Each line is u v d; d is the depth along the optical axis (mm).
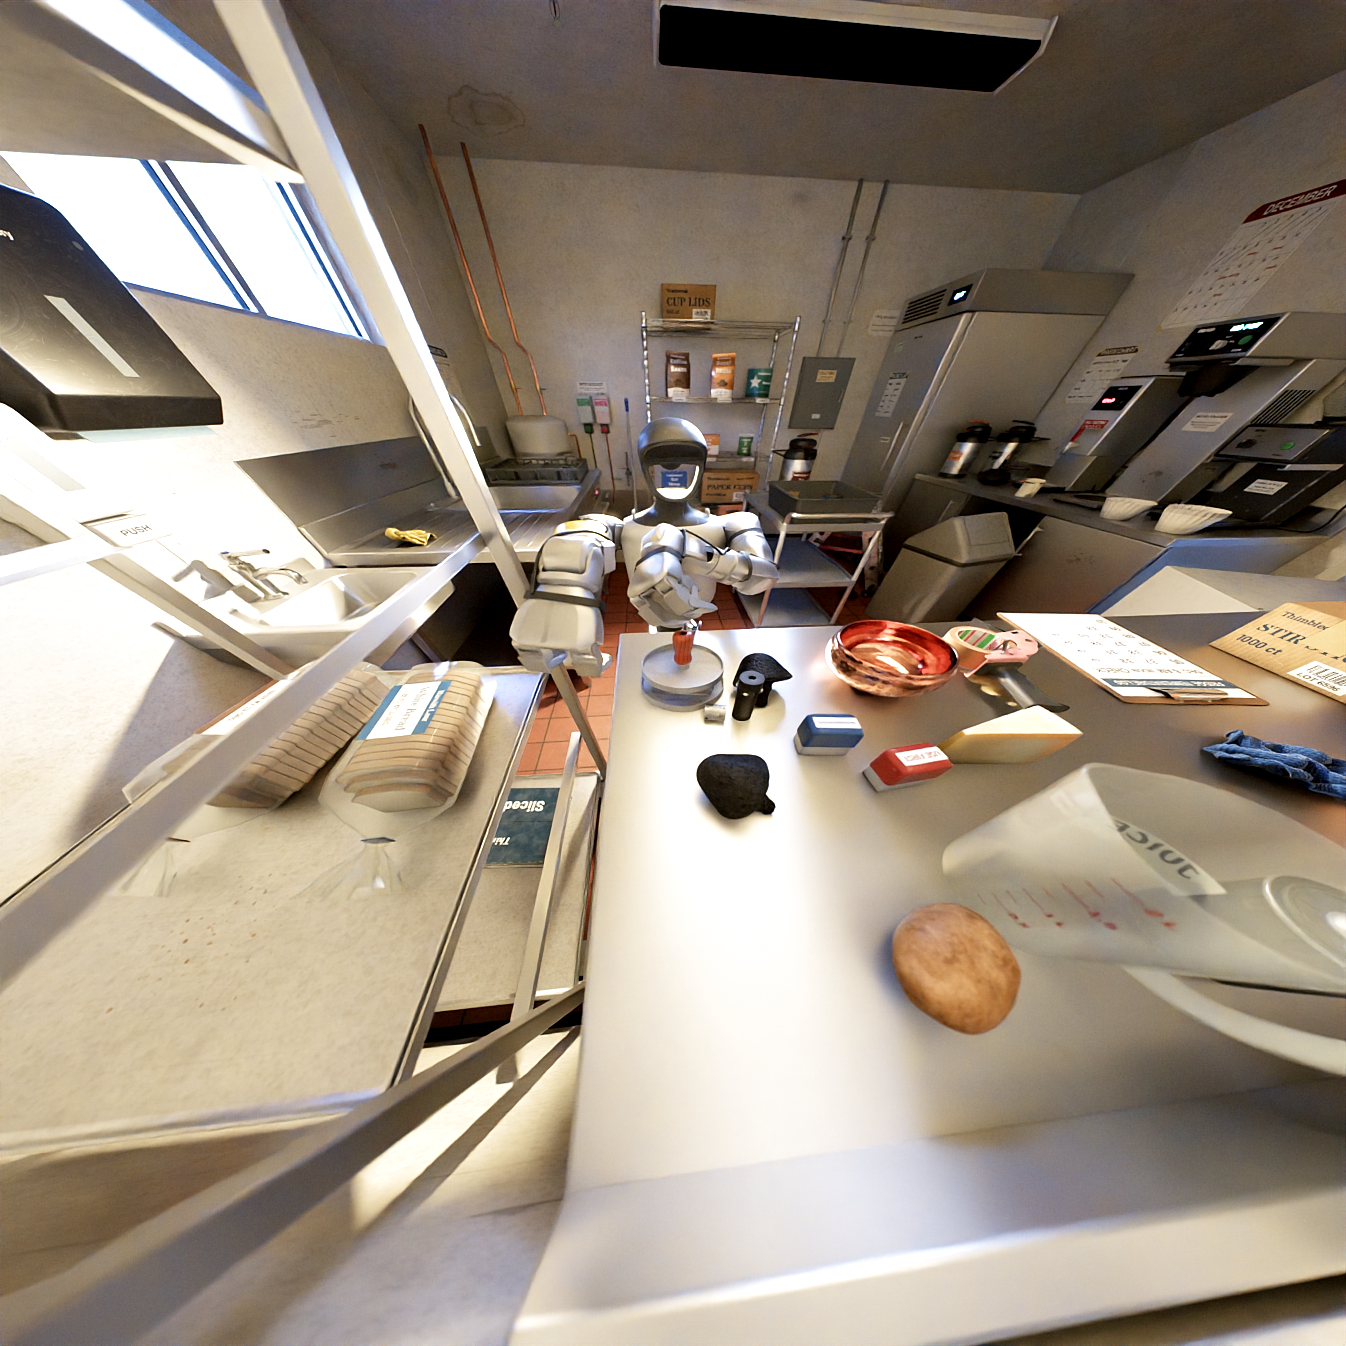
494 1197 248
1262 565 1382
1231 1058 246
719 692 528
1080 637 688
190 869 380
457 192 1773
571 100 1370
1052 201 1944
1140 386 1535
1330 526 1280
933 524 2314
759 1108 226
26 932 113
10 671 526
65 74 163
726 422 2677
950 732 490
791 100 1358
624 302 2127
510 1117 361
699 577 729
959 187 1881
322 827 419
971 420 2049
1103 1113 224
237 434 841
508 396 2447
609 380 2420
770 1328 134
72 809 572
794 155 1656
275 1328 172
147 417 616
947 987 235
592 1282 147
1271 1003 269
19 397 500
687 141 1577
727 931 302
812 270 2081
